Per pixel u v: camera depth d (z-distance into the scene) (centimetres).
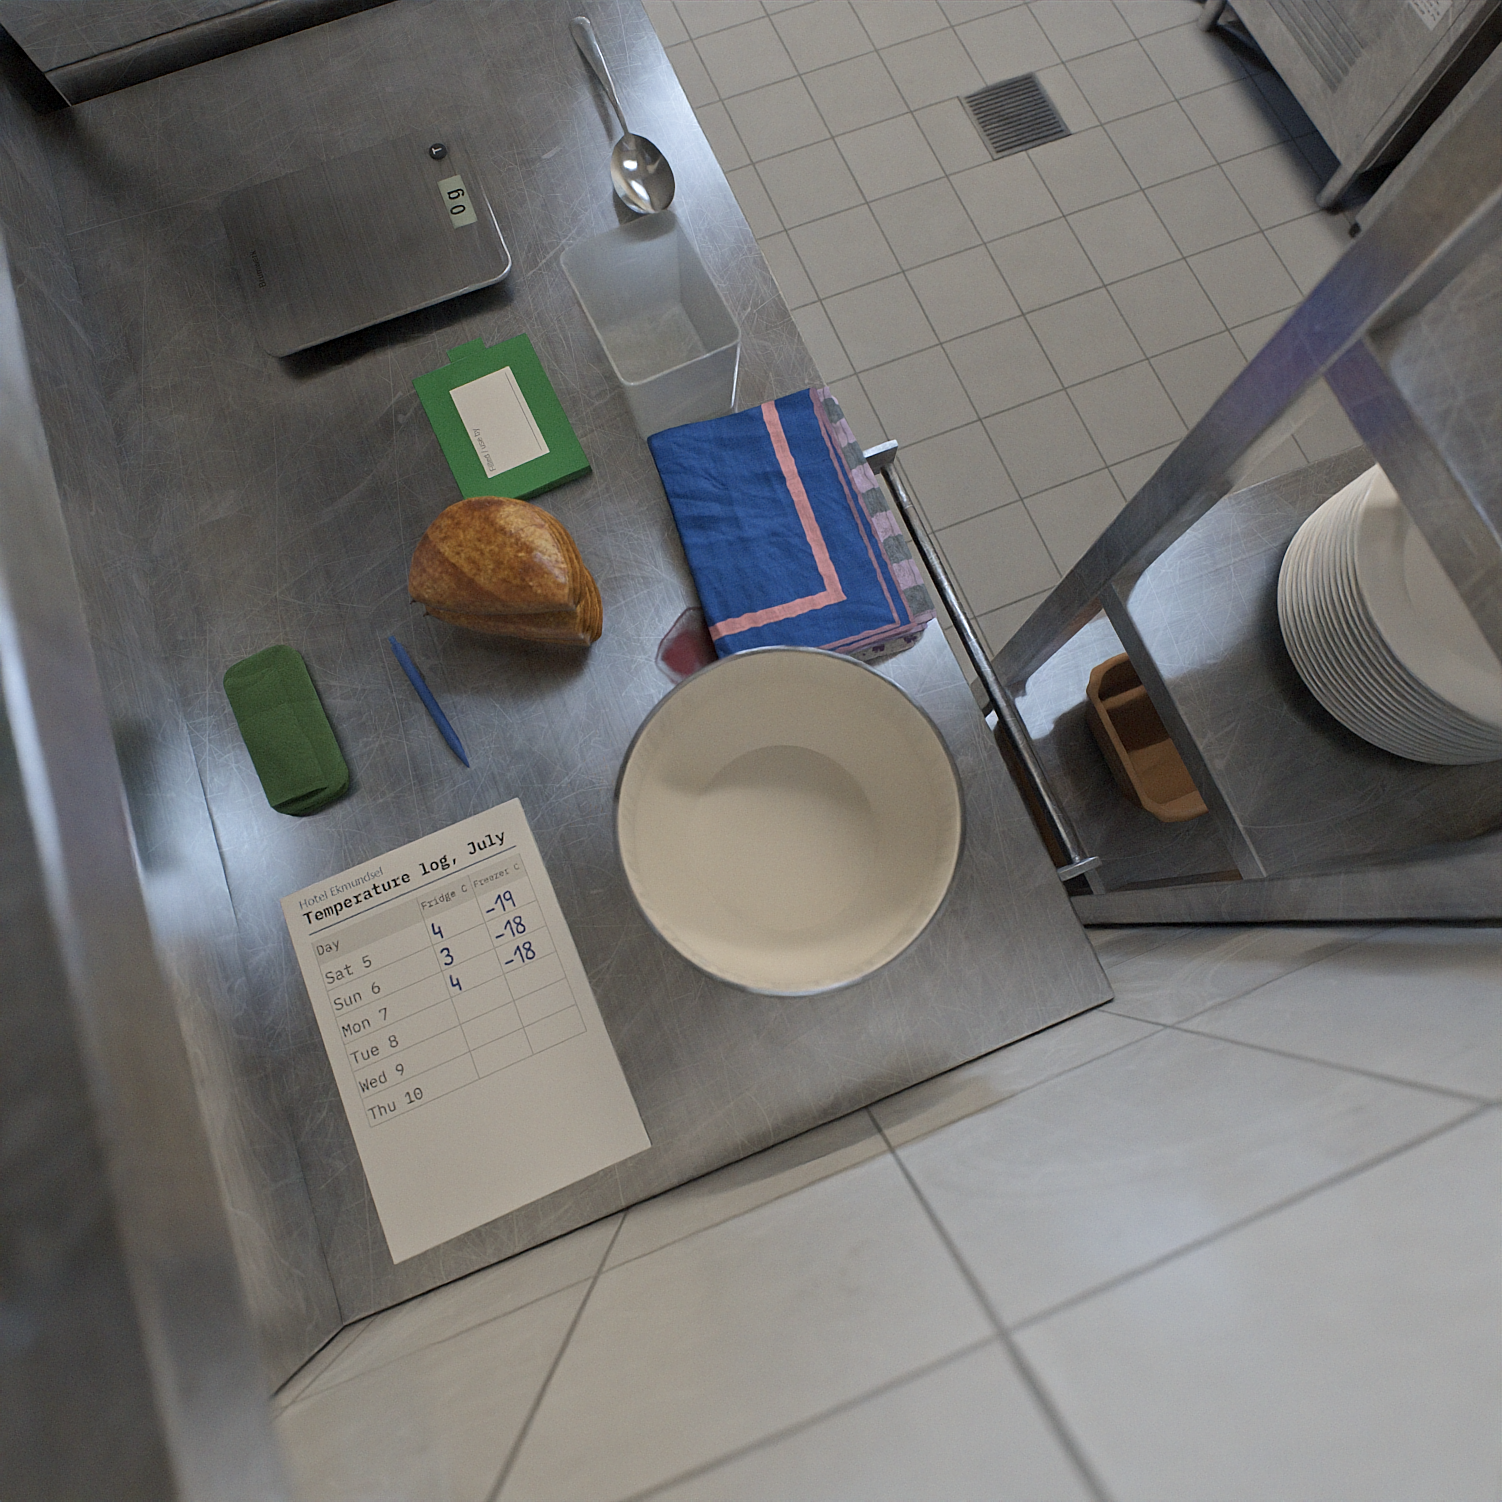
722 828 69.3
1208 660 72.3
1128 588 73.8
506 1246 62.8
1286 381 48.1
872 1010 66.3
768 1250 44.5
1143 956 78.2
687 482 71.7
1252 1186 31.3
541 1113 64.3
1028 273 183.7
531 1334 46.0
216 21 86.6
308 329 77.7
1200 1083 43.1
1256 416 51.2
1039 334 180.3
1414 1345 20.8
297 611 74.0
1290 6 170.7
